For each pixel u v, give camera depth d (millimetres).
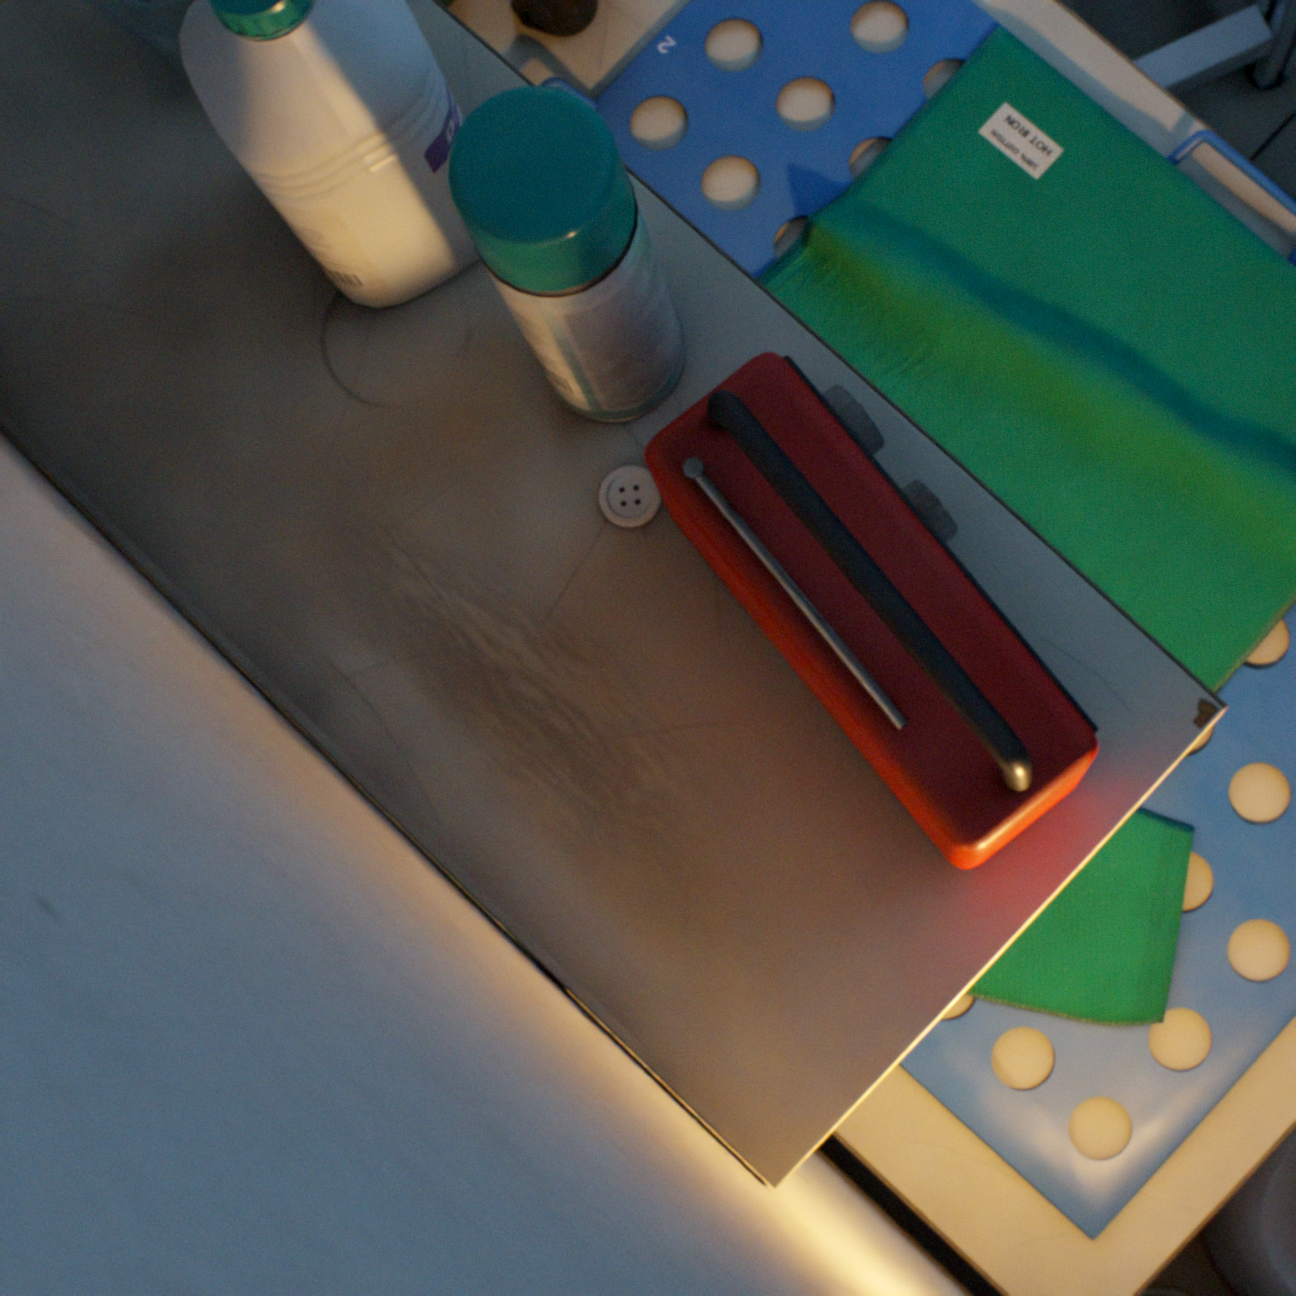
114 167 1069
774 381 909
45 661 634
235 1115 397
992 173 1398
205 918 519
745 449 869
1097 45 1413
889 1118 1330
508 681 1016
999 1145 1317
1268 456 1341
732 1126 979
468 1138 549
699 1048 985
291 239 1055
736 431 868
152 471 1045
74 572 849
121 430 1049
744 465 906
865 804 994
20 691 566
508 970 903
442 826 1009
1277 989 1316
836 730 1000
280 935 577
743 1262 735
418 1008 653
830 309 1394
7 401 1057
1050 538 1361
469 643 1020
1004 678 884
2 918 382
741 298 1032
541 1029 831
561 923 998
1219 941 1323
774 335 1028
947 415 1378
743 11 1433
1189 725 986
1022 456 1370
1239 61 2126
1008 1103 1321
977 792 879
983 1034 1328
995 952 979
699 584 1014
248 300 1053
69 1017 366
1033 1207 1315
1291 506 1332
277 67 836
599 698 1011
